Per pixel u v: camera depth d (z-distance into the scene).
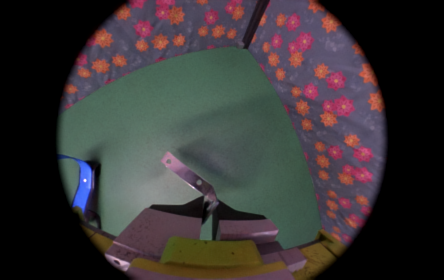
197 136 0.208
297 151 0.252
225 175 0.207
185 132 0.205
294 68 0.186
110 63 0.146
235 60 0.258
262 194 0.216
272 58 0.223
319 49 0.122
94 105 0.168
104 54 0.123
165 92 0.208
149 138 0.188
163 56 0.209
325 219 0.224
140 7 0.093
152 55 0.190
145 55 0.181
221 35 0.218
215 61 0.245
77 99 0.152
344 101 0.124
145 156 0.182
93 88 0.163
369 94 0.085
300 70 0.176
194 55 0.236
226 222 0.054
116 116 0.178
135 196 0.165
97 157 0.157
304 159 0.254
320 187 0.227
